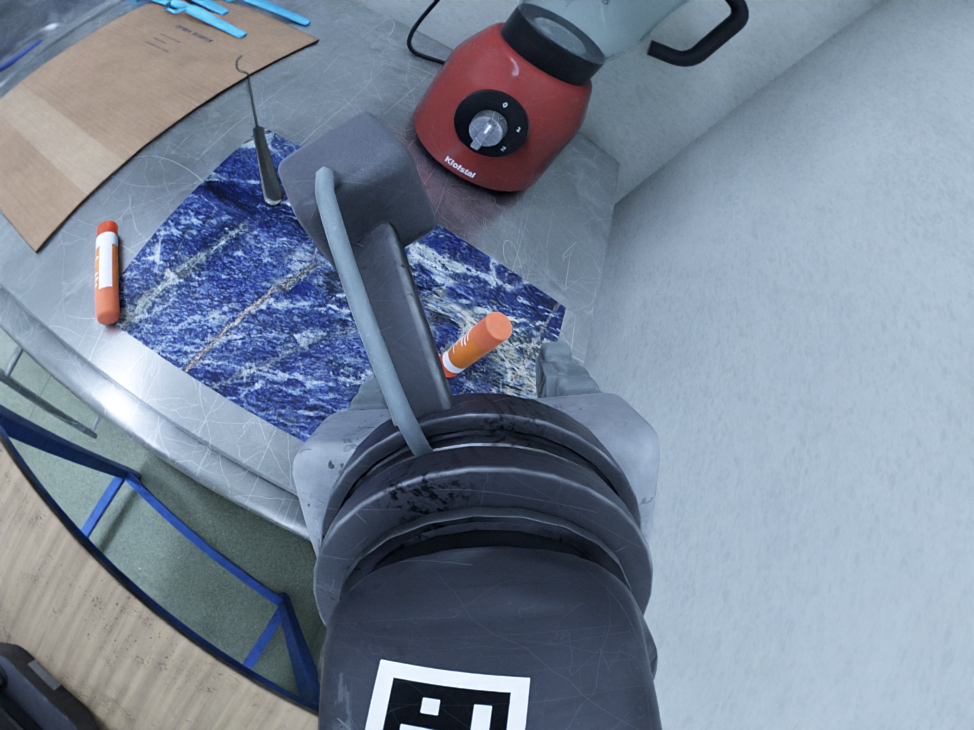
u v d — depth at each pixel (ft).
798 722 0.399
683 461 1.049
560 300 1.459
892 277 0.636
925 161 0.554
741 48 1.274
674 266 1.517
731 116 1.555
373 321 0.207
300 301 1.020
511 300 1.347
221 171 1.001
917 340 0.538
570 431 0.255
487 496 0.208
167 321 0.833
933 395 0.470
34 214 0.650
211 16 1.063
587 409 0.342
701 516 0.903
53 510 0.769
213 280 0.918
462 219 1.367
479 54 1.062
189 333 0.855
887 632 0.361
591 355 1.770
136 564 2.542
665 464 1.104
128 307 0.786
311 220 0.228
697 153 1.716
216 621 2.741
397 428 0.255
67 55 0.727
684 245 1.514
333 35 1.400
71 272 0.714
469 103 1.129
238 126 1.069
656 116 1.771
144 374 0.776
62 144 0.719
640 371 1.418
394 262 0.260
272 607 3.038
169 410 0.788
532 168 1.370
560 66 1.032
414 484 0.205
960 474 0.361
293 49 1.258
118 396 0.881
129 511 2.664
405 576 0.166
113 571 0.850
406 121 1.405
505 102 1.099
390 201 0.249
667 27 1.347
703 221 1.460
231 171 1.017
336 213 0.196
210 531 3.003
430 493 0.206
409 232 0.278
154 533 2.729
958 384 0.417
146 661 0.759
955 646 0.219
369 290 0.260
